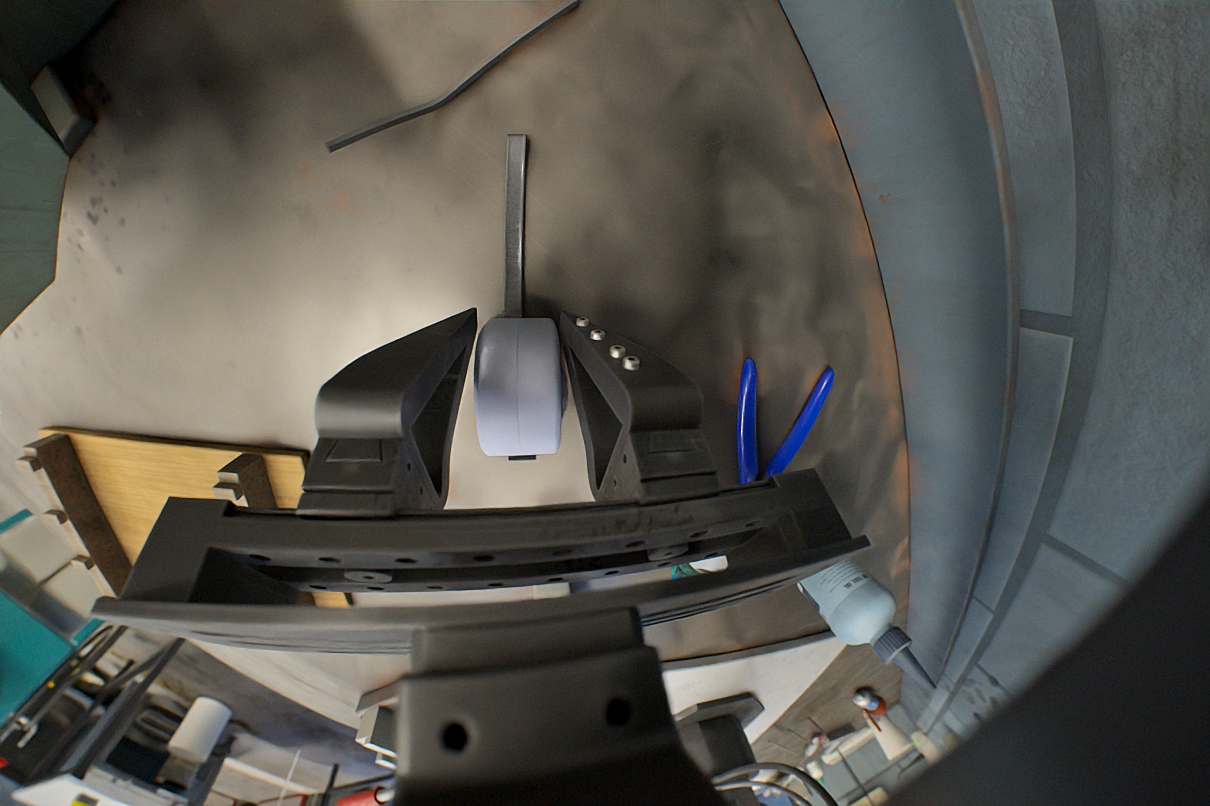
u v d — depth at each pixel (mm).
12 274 53
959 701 435
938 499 267
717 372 207
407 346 86
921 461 269
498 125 139
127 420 130
